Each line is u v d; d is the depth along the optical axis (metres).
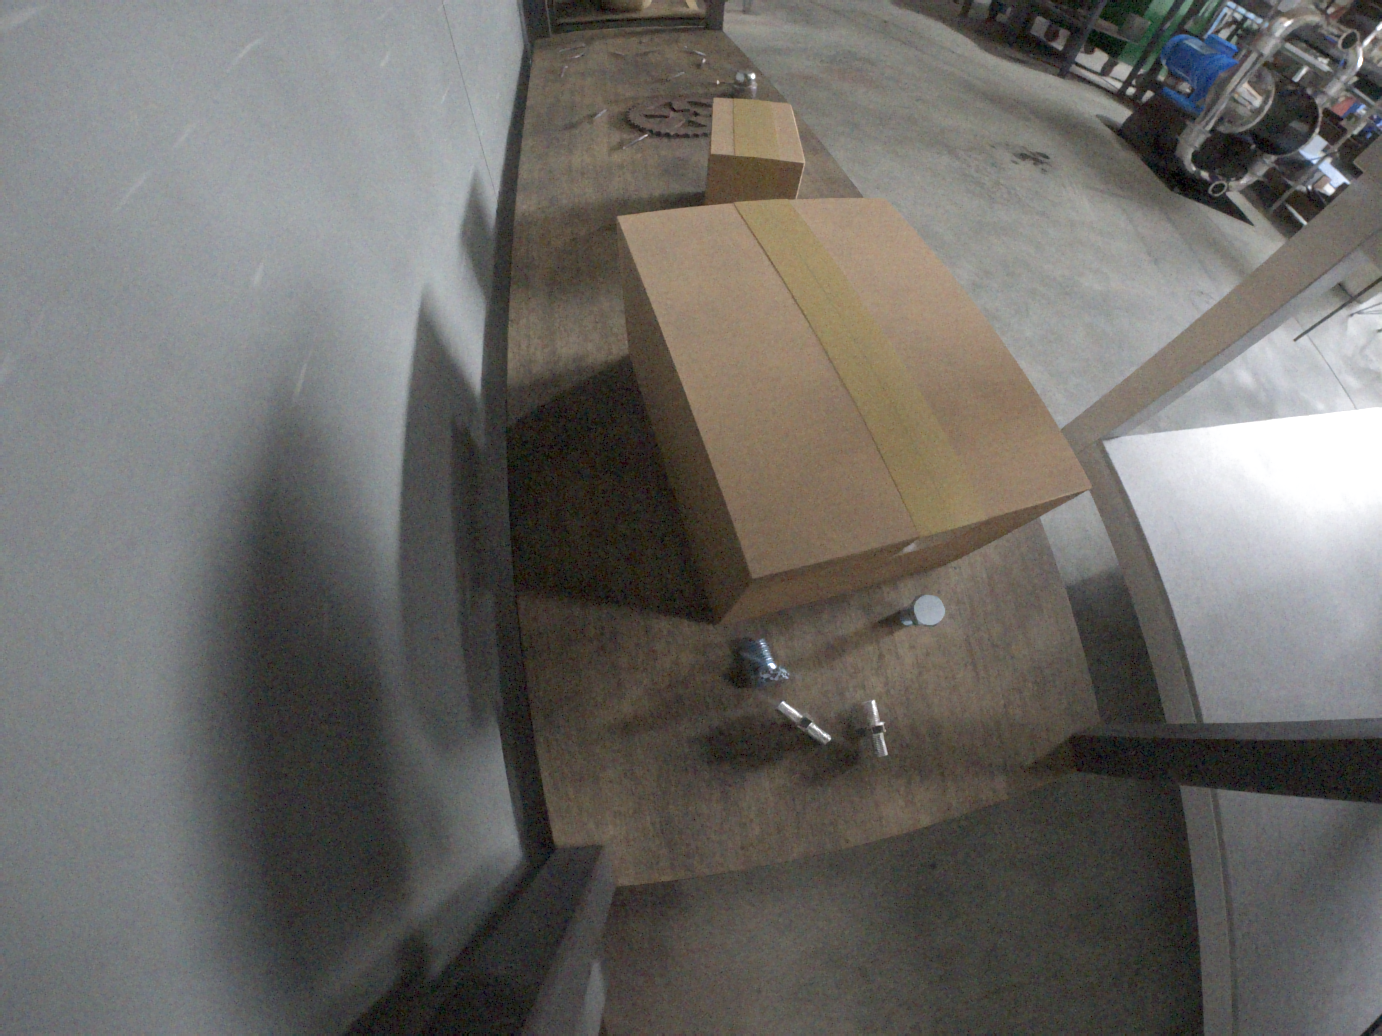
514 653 0.519
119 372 0.104
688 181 0.698
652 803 0.390
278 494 0.186
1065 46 2.053
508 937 0.204
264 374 0.180
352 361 0.261
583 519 0.483
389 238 0.310
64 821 0.063
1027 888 0.557
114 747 0.085
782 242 0.362
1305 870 0.345
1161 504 0.542
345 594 0.230
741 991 0.505
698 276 0.343
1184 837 0.569
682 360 0.313
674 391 0.332
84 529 0.091
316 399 0.222
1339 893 0.322
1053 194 1.221
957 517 0.279
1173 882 0.539
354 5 0.204
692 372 0.310
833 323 0.330
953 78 1.599
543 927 0.217
